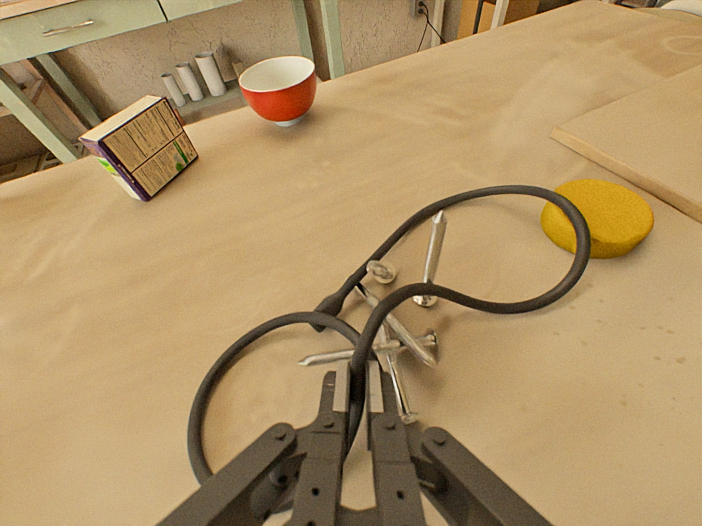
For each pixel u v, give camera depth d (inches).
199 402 7.46
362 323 8.50
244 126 15.68
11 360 9.15
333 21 54.11
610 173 10.71
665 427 6.32
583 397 6.81
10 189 14.80
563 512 5.76
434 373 7.49
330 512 3.40
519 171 11.31
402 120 14.26
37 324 9.82
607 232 8.18
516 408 6.84
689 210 9.18
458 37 81.70
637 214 8.41
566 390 6.93
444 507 4.31
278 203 11.86
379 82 16.74
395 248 9.90
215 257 10.61
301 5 68.57
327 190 11.98
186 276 10.26
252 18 70.40
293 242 10.58
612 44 16.11
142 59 68.27
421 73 16.78
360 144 13.53
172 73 72.16
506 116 13.45
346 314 8.72
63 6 41.00
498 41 17.96
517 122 13.09
